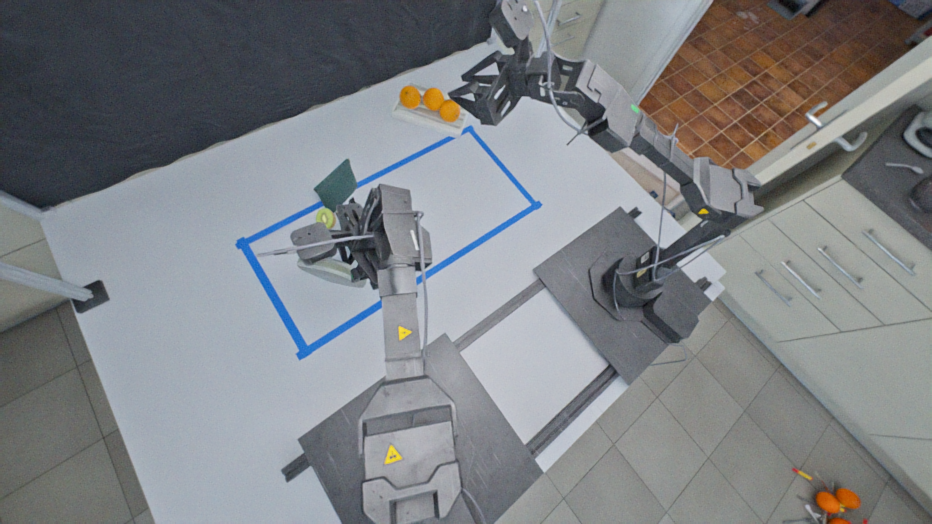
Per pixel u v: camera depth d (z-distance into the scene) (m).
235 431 0.715
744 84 2.727
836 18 3.365
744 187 0.535
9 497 1.190
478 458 0.724
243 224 0.898
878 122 1.424
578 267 0.940
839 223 1.237
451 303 0.888
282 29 0.858
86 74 0.695
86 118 0.755
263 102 0.970
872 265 1.224
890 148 1.185
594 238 0.986
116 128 0.797
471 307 0.891
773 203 1.514
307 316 0.827
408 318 0.392
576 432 0.807
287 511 0.674
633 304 0.887
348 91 1.112
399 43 1.098
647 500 1.454
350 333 0.825
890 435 1.485
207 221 0.888
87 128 0.771
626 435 1.547
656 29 1.917
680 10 1.778
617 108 0.448
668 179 1.715
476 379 0.787
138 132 0.831
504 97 0.513
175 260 0.838
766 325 1.687
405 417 0.728
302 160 1.000
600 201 1.088
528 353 0.863
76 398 1.328
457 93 0.515
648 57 2.030
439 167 1.056
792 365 1.758
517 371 0.842
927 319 1.181
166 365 0.746
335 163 1.011
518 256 0.970
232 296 0.822
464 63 1.259
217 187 0.930
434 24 1.118
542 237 1.005
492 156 1.101
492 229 0.993
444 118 1.083
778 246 1.447
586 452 1.496
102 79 0.718
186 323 0.785
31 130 0.709
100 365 0.730
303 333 0.810
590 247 0.972
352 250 0.499
